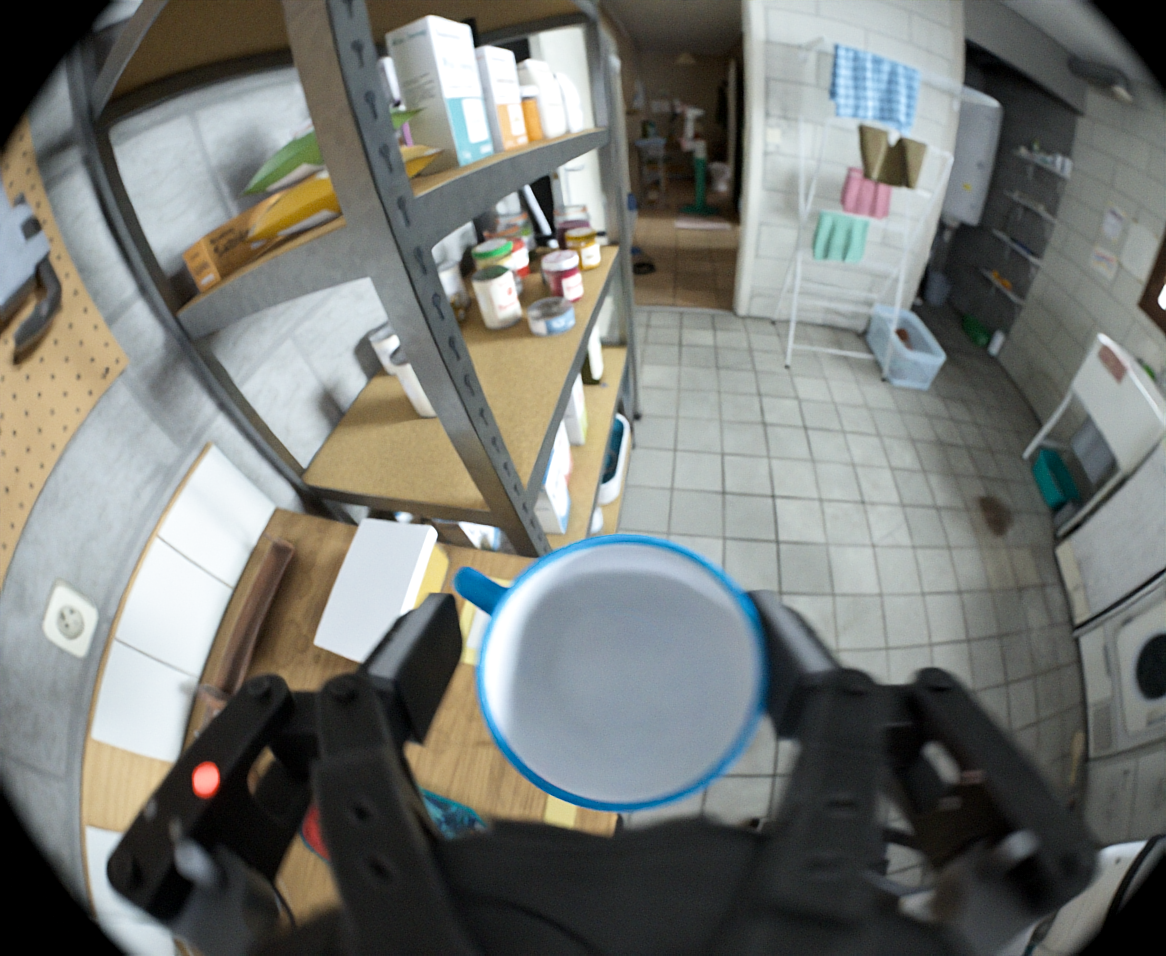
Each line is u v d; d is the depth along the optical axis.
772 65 1.017
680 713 0.104
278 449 0.471
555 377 0.595
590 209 1.548
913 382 1.693
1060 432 1.272
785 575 1.206
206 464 0.333
